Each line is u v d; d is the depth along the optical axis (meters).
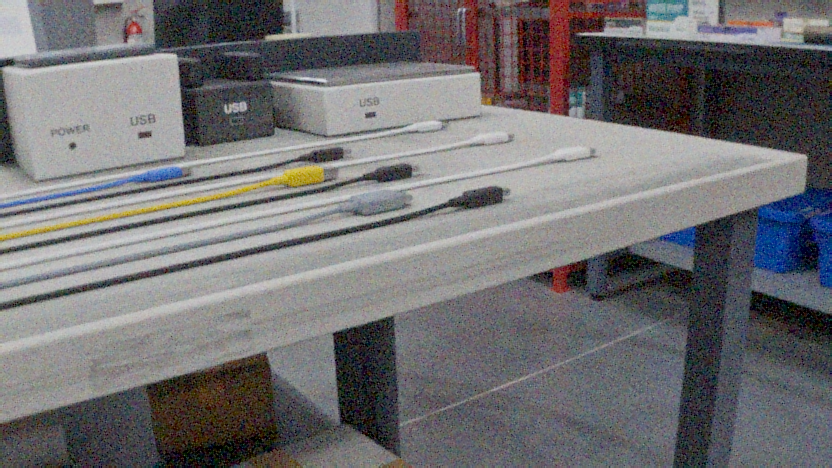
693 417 0.765
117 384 0.353
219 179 0.642
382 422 1.347
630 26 2.390
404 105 0.869
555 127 0.842
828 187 2.607
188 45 1.261
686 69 2.954
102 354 0.345
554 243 0.498
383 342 1.310
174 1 1.235
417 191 0.572
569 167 0.638
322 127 0.825
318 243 0.456
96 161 0.699
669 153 0.688
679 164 0.640
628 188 0.562
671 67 3.028
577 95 2.838
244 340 0.387
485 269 0.469
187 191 0.593
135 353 0.355
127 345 0.352
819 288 2.156
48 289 0.393
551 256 0.499
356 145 0.771
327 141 0.777
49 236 0.493
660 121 2.948
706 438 0.755
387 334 1.311
